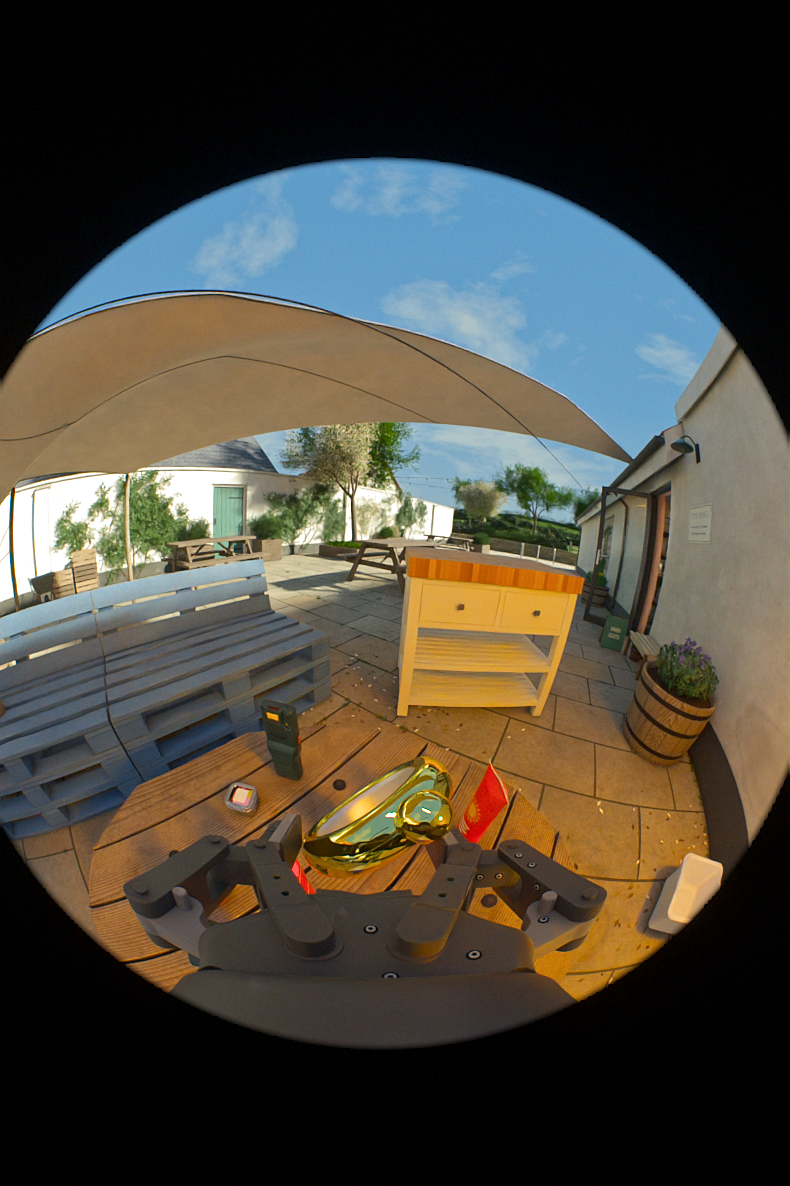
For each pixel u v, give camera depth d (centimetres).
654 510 226.0
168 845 23.3
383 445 1142.7
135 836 21.0
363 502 982.8
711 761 47.0
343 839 9.0
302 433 981.2
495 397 170.7
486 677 171.4
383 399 185.5
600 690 166.0
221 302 50.3
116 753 57.0
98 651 86.7
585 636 278.7
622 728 119.8
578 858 52.4
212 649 119.3
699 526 107.9
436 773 12.2
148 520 405.5
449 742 128.8
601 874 40.3
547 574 119.1
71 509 250.6
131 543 382.5
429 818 8.1
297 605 329.7
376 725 140.5
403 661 138.6
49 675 57.3
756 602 37.7
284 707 41.7
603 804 73.2
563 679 186.5
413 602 129.3
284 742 43.3
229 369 118.7
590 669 199.7
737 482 44.0
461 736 133.0
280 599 348.6
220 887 5.0
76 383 36.3
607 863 43.7
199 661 106.6
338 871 8.3
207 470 496.8
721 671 66.5
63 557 257.1
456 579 123.2
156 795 32.0
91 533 305.8
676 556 156.3
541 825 34.5
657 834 41.7
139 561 416.6
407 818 8.4
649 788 69.0
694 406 67.2
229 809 35.8
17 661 39.0
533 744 122.4
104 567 347.5
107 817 43.9
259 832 33.0
